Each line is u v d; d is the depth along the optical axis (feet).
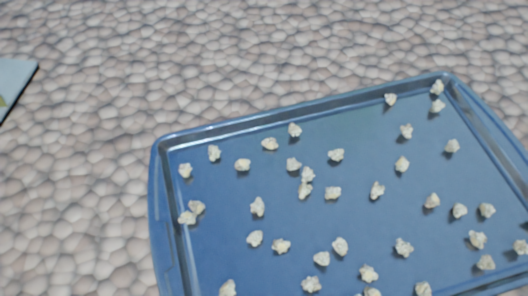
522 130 1.730
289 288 1.343
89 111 1.808
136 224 1.508
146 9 2.197
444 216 1.480
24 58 1.997
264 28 2.104
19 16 2.174
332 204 1.511
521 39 2.042
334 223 1.469
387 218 1.478
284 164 1.609
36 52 2.020
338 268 1.379
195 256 1.406
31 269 1.418
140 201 1.560
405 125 1.710
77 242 1.471
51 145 1.708
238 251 1.414
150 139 1.721
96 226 1.505
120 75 1.928
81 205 1.553
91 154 1.681
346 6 2.197
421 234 1.443
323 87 1.875
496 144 1.619
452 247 1.416
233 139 1.678
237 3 2.219
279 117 1.715
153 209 1.459
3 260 1.437
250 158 1.626
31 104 1.834
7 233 1.493
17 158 1.674
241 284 1.352
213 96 1.850
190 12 2.180
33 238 1.481
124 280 1.394
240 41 2.051
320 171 1.590
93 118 1.786
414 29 2.090
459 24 2.108
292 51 2.008
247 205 1.511
